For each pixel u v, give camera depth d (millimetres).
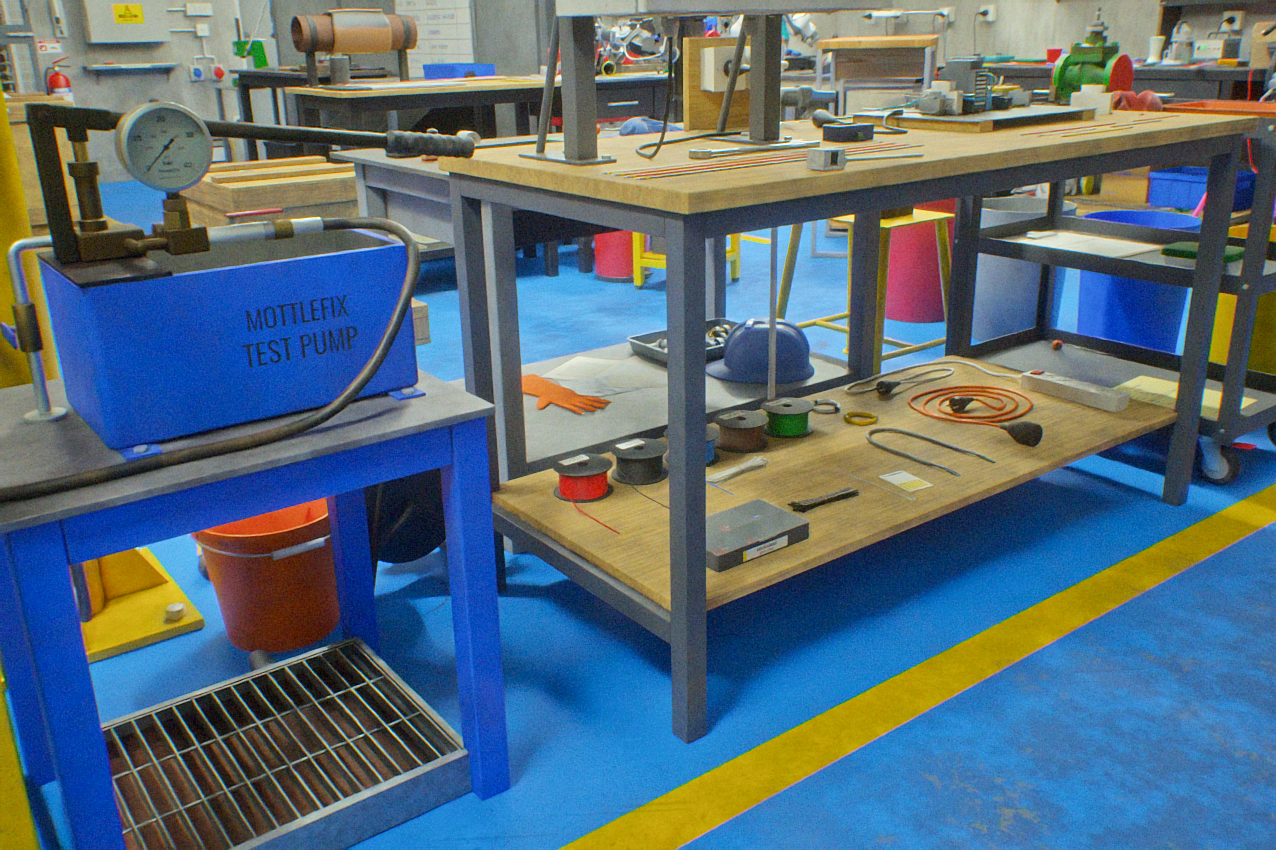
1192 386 2470
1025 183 1911
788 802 1617
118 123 1311
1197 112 2682
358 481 1384
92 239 1352
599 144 2065
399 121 5997
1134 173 5689
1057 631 2051
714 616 2128
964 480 2166
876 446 2349
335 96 4305
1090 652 1982
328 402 1458
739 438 2330
